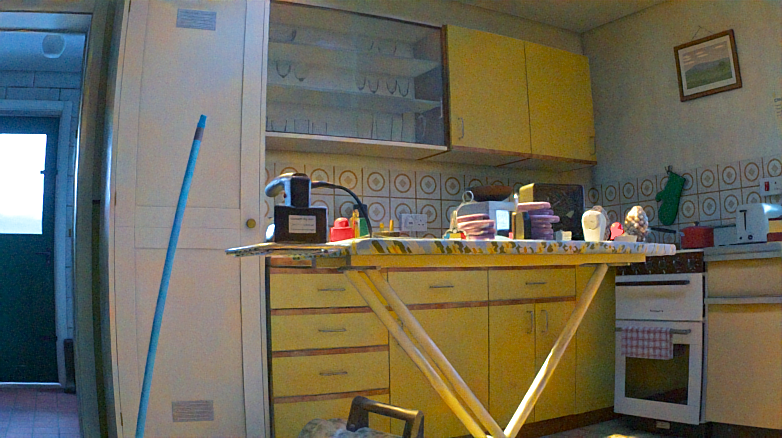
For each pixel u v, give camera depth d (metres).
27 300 4.526
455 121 3.309
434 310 2.873
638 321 3.058
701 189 3.398
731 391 2.563
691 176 3.461
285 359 2.547
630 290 3.114
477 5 3.829
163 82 2.417
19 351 4.458
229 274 2.498
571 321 1.634
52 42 3.650
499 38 3.489
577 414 3.322
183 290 2.409
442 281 2.902
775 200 2.958
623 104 3.926
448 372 1.394
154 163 2.387
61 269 4.519
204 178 2.476
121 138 2.323
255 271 2.539
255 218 2.553
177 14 2.450
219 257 2.484
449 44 3.330
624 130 3.924
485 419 1.431
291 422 2.537
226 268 2.494
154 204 2.378
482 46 3.429
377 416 2.712
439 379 1.495
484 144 3.383
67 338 4.492
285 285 2.571
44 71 4.532
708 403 2.670
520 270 3.106
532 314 3.078
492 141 3.408
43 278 4.596
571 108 3.697
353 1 3.452
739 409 2.514
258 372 2.513
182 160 2.439
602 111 4.090
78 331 2.696
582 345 3.268
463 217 1.395
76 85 4.656
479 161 3.628
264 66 2.609
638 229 1.603
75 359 2.884
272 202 3.168
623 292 3.154
